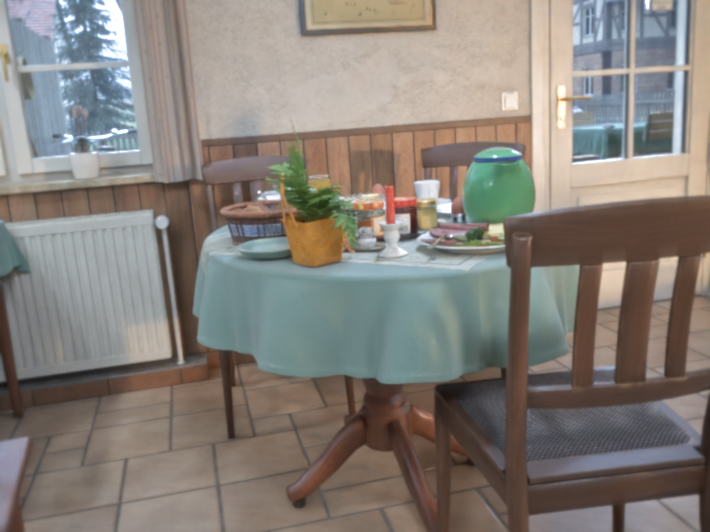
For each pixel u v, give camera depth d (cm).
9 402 269.6
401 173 303.5
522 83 309.4
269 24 277.9
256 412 252.9
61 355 271.1
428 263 136.7
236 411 254.9
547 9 305.6
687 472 115.1
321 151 292.9
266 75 281.7
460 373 130.8
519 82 308.9
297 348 133.3
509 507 113.1
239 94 280.6
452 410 138.8
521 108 311.7
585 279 99.6
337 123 292.7
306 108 288.3
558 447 118.8
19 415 262.4
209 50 274.4
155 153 269.7
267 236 163.5
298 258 142.6
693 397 240.9
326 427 237.1
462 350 131.0
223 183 260.7
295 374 133.1
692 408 232.7
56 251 262.9
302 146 290.5
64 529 187.1
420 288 127.5
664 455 115.9
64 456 228.9
